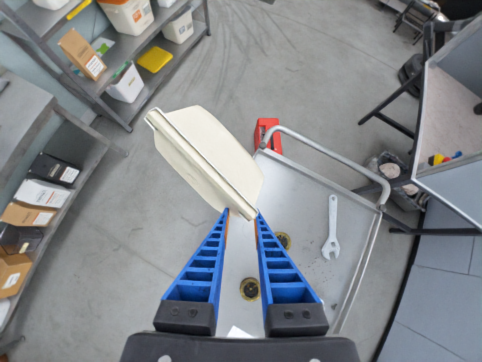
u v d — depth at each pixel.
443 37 1.363
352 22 2.020
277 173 0.570
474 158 0.449
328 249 0.503
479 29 0.628
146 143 1.502
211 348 0.065
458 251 0.920
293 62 1.778
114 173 1.428
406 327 0.995
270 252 0.129
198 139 0.182
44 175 0.916
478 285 0.725
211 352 0.064
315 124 1.599
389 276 1.289
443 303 0.856
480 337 0.628
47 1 0.614
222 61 1.748
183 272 0.108
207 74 1.700
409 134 1.380
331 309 0.475
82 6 0.702
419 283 1.083
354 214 0.545
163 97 1.621
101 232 1.309
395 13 2.180
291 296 0.101
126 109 1.445
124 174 1.429
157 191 1.404
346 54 1.850
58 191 1.025
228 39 1.833
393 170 1.274
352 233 0.530
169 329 0.081
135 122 1.549
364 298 1.246
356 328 1.190
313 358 0.061
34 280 1.183
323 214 0.542
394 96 1.188
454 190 0.592
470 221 0.685
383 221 1.399
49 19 0.648
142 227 1.332
